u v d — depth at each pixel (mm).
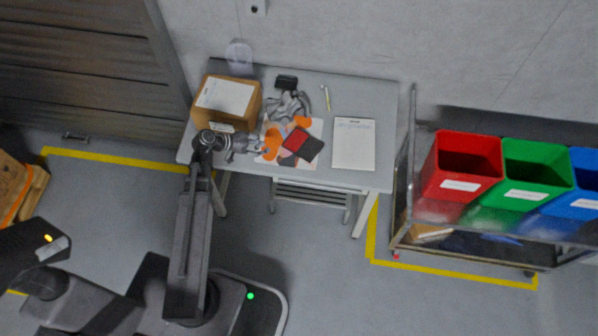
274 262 2214
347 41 1629
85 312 897
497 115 1885
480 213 1747
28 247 674
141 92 2097
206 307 1162
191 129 1669
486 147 1646
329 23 1563
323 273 2185
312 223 2318
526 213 1746
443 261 2213
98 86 2114
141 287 1240
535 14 1385
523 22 1420
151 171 2480
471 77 1695
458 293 2134
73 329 874
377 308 2100
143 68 1919
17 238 681
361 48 1651
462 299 2120
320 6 1499
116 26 1708
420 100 1879
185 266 1110
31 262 668
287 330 2052
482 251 2035
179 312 1057
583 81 1617
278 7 1535
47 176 2430
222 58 1845
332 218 2332
